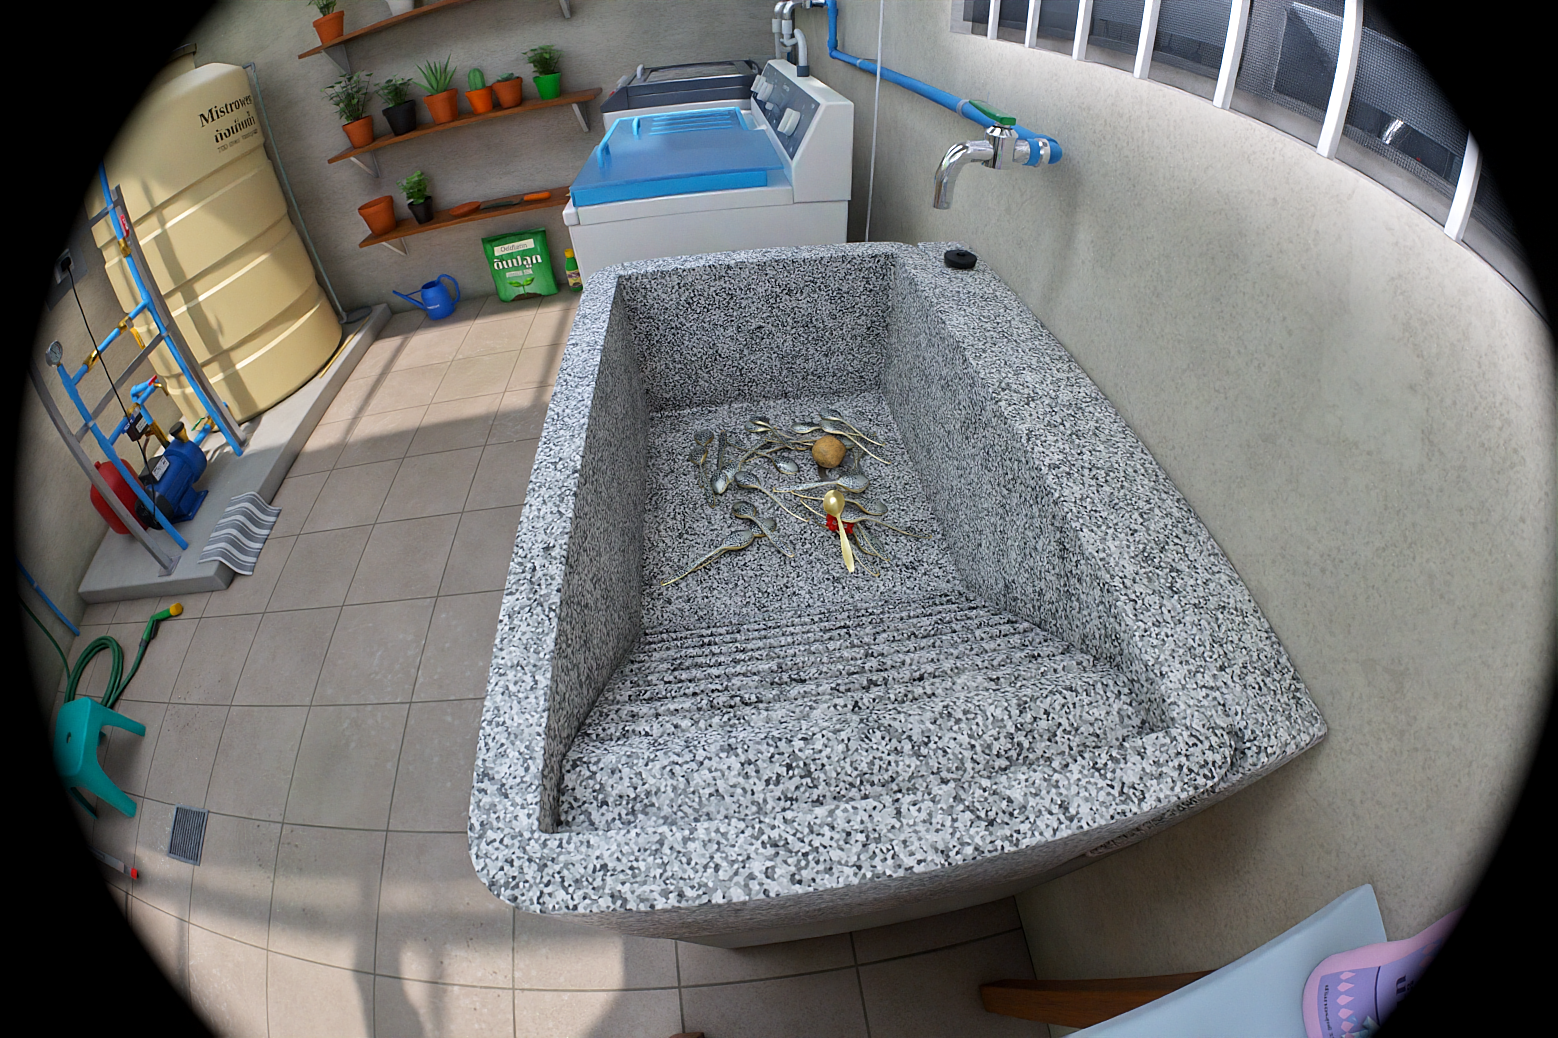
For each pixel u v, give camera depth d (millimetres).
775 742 358
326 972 737
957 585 708
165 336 1250
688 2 1748
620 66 1894
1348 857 273
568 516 452
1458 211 163
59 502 1144
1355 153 245
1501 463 174
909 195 1048
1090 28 1093
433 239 2260
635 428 798
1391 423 253
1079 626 442
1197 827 452
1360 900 222
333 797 989
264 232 1571
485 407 1893
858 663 463
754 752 353
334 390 1998
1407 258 213
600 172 1055
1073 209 555
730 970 830
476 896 891
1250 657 350
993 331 640
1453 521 213
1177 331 442
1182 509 448
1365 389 269
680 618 683
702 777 342
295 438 1748
